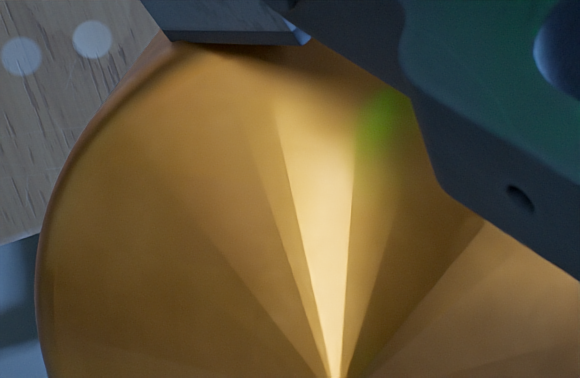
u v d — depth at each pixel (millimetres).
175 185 140
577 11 92
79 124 413
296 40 118
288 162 137
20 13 398
